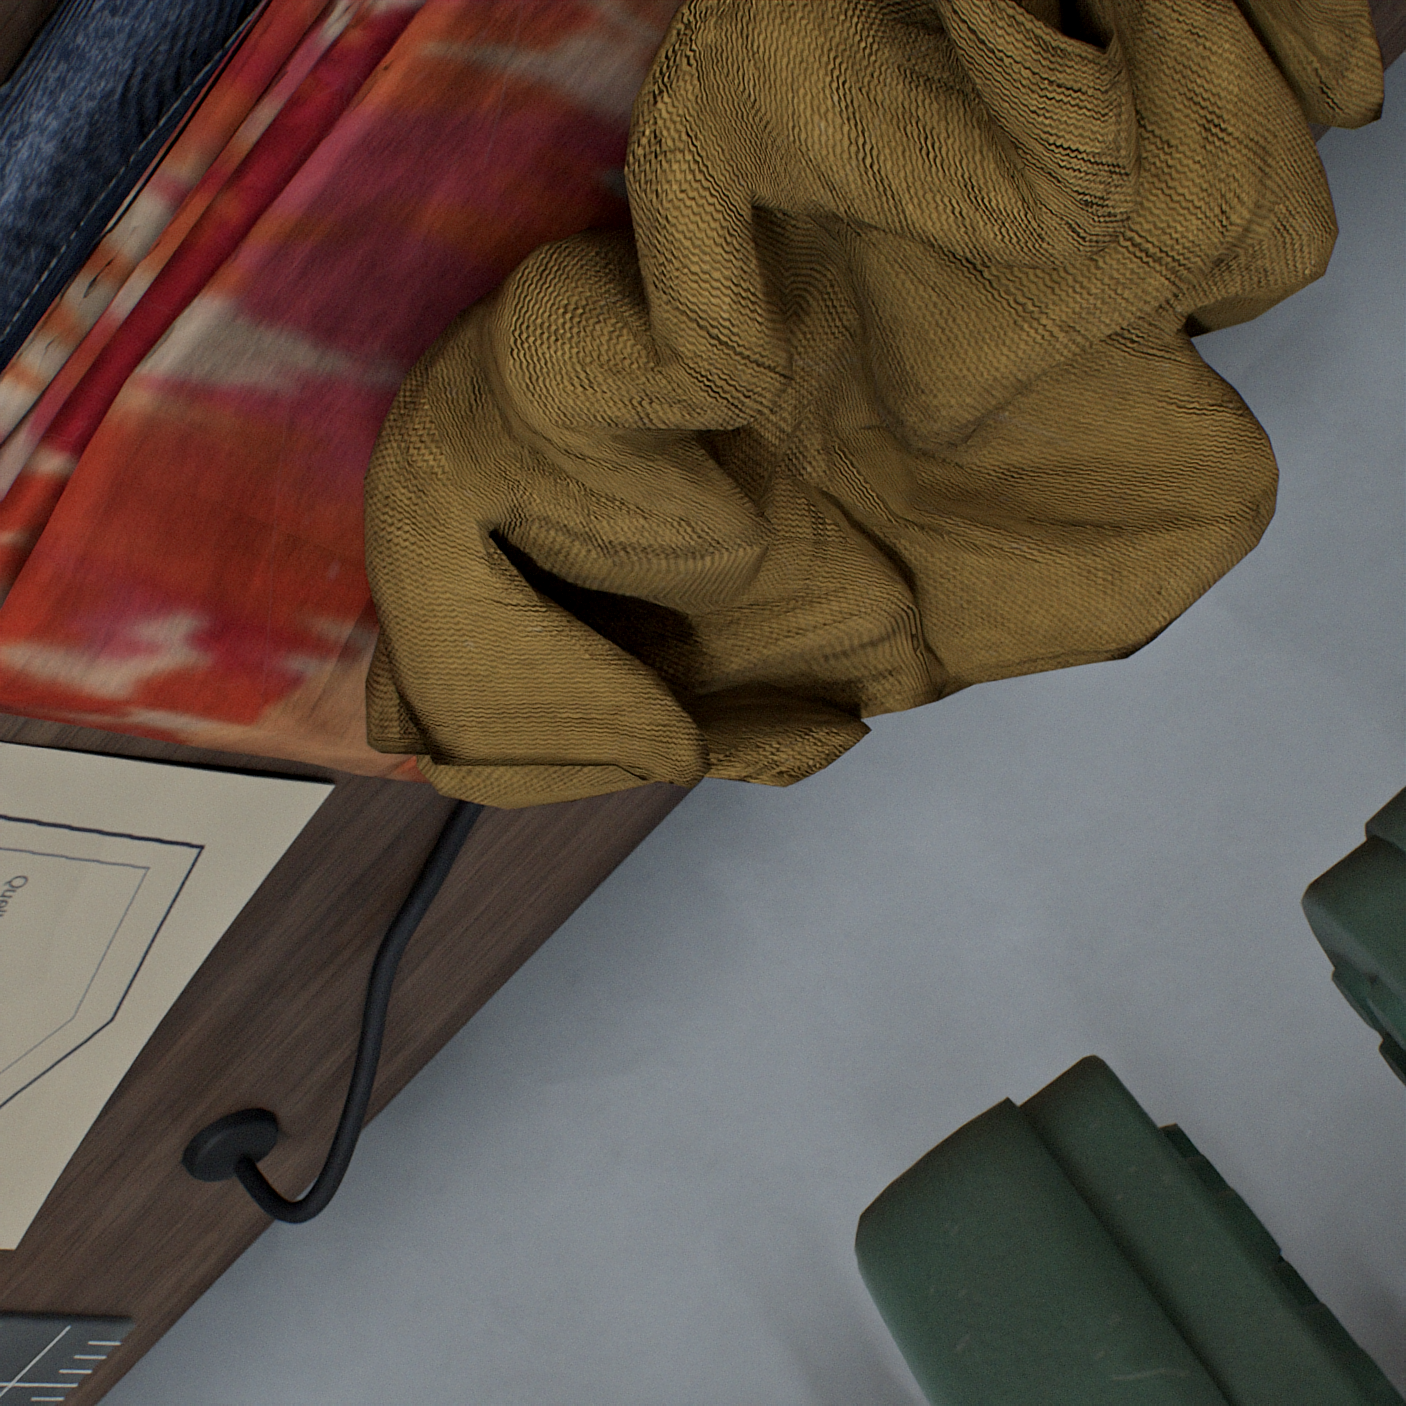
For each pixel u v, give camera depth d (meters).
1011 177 0.317
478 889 0.606
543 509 0.337
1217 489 0.386
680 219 0.308
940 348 0.354
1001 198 0.318
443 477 0.335
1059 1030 0.583
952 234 0.321
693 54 0.307
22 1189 0.579
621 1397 0.628
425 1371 0.663
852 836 0.623
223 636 0.388
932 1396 0.080
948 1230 0.082
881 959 0.612
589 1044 0.654
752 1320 0.612
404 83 0.334
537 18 0.344
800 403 0.367
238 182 0.342
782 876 0.632
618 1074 0.648
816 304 0.365
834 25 0.309
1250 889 0.564
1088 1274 0.077
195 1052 0.590
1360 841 0.552
